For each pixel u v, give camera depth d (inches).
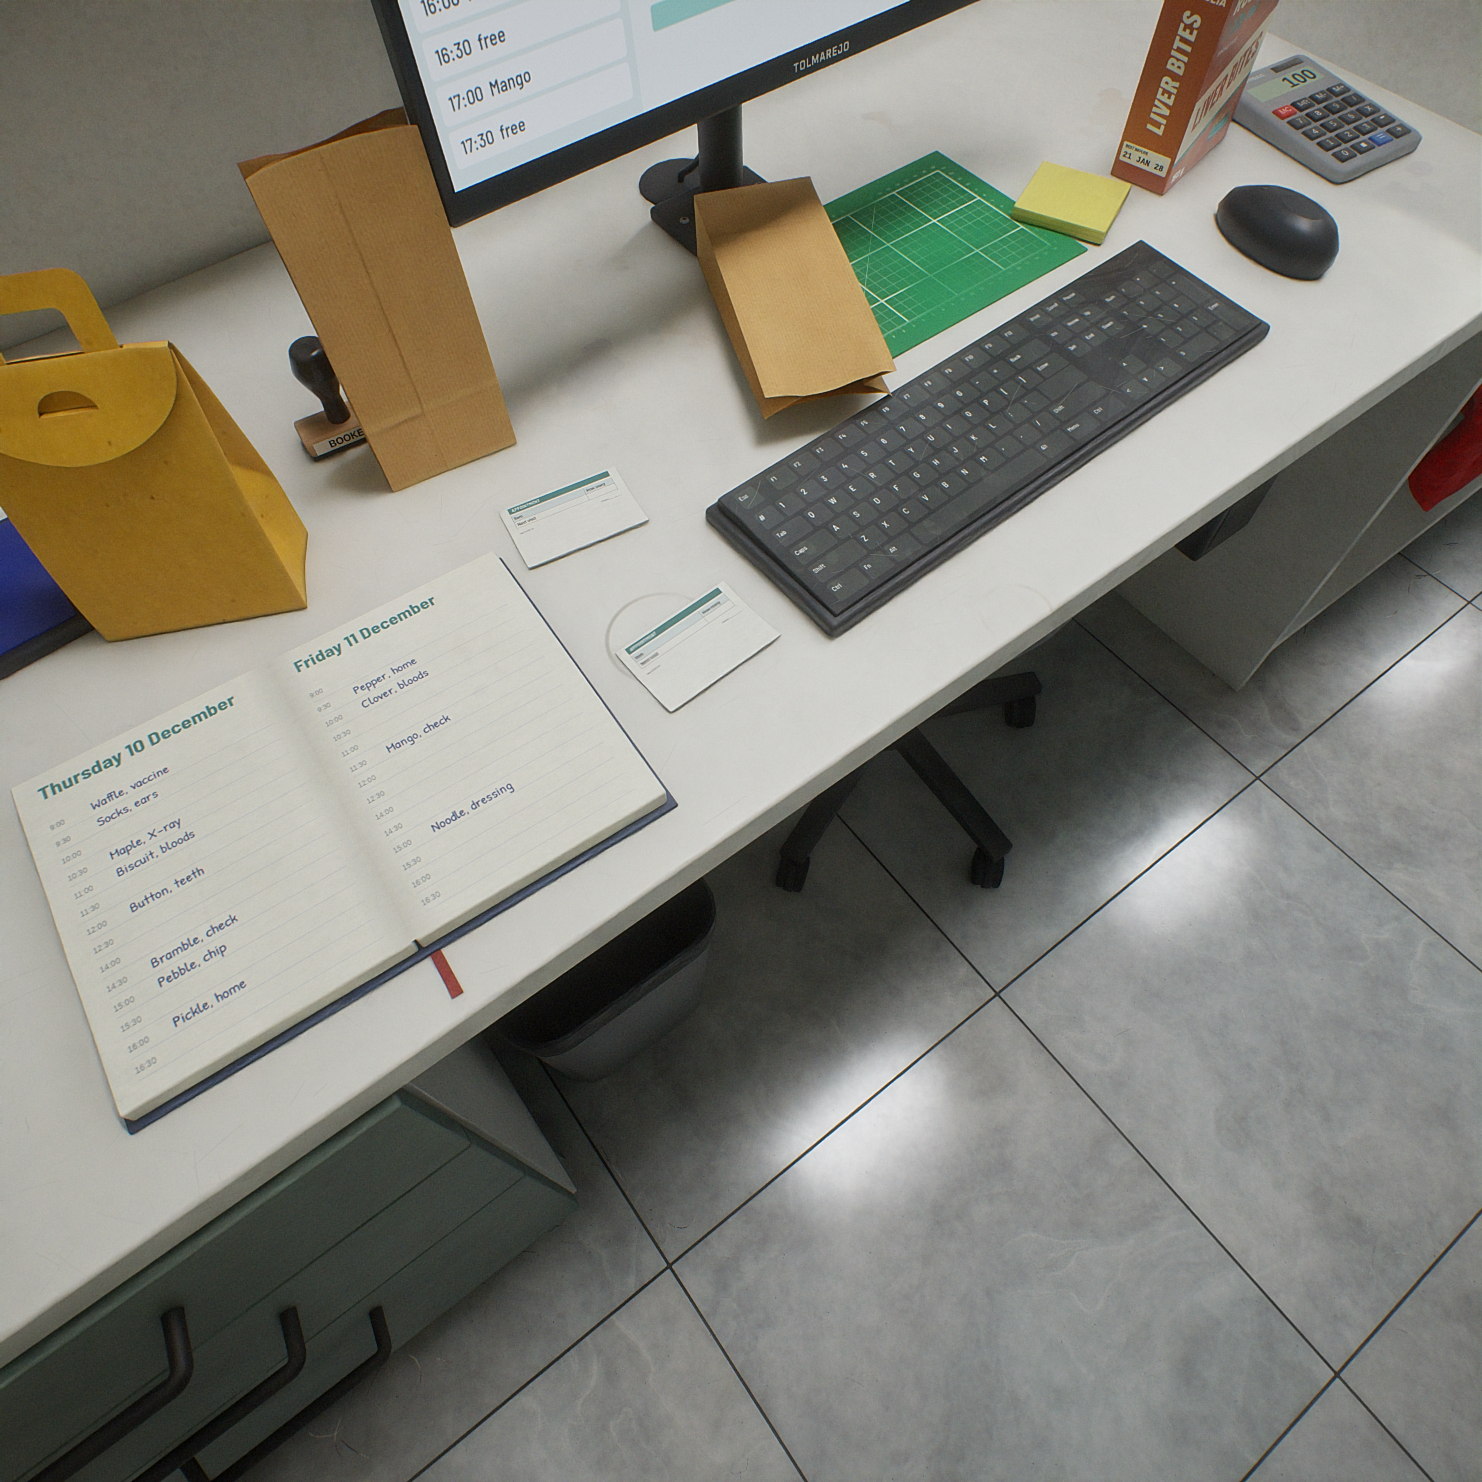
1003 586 24.53
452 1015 19.53
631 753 21.65
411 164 20.90
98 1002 19.16
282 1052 19.24
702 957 41.00
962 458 25.77
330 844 20.72
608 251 31.52
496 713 22.24
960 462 25.71
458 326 23.93
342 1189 21.41
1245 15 28.79
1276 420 27.18
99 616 23.42
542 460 27.01
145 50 26.85
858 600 23.74
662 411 27.86
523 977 19.93
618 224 32.22
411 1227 26.95
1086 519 25.56
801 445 27.09
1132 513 25.62
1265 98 33.79
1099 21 37.96
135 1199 17.99
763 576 24.85
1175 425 27.17
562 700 22.38
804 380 26.25
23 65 25.55
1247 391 27.77
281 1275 23.00
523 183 22.37
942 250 31.05
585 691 22.48
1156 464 26.46
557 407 28.03
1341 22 35.21
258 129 29.81
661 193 32.82
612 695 23.18
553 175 22.67
